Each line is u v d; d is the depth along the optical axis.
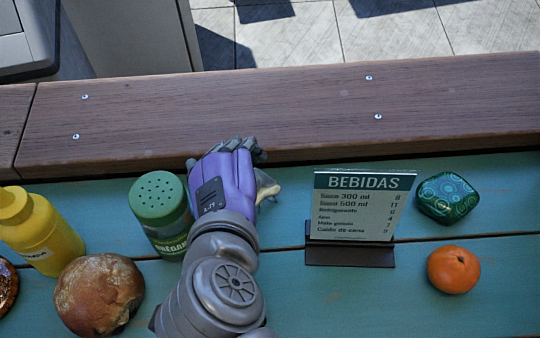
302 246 0.594
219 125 0.642
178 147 0.624
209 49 2.207
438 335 0.527
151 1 1.660
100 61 1.811
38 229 0.497
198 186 0.464
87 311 0.503
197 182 0.468
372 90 0.669
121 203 0.637
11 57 1.228
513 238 0.589
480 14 2.280
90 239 0.609
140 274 0.553
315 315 0.544
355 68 0.694
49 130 0.648
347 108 0.652
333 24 2.273
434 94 0.660
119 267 0.530
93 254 0.546
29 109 0.677
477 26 2.232
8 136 0.645
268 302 0.555
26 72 1.258
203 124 0.644
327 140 0.622
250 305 0.329
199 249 0.377
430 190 0.594
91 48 1.753
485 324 0.532
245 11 2.351
